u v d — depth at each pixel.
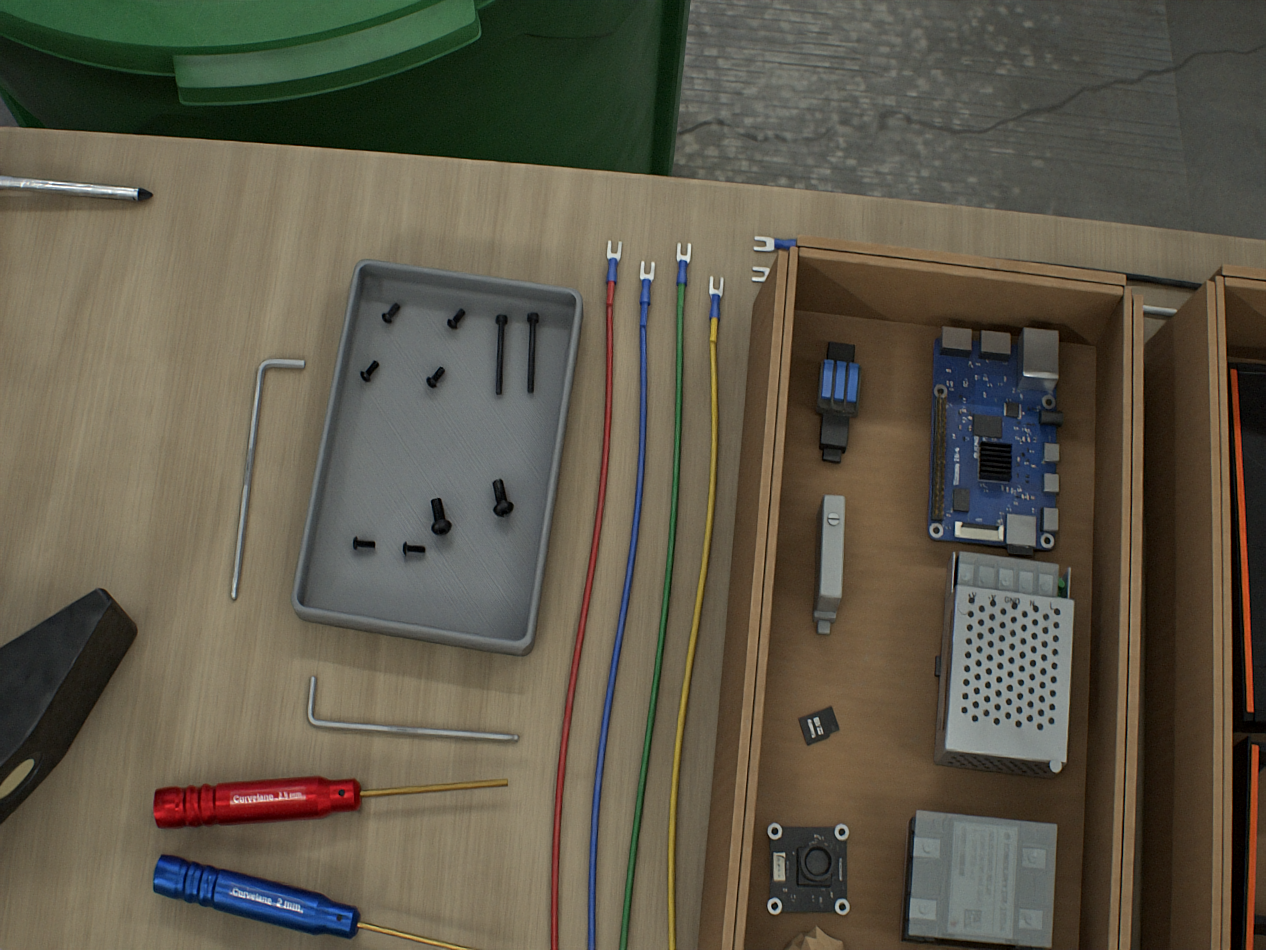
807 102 1.707
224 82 0.912
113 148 0.840
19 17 0.914
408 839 0.741
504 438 0.792
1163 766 0.724
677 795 0.745
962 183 1.682
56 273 0.820
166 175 0.836
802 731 0.751
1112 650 0.719
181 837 0.740
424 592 0.770
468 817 0.744
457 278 0.802
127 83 0.977
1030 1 1.745
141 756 0.751
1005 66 1.721
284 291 0.817
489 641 0.750
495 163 0.837
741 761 0.695
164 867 0.721
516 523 0.780
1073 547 0.775
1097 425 0.787
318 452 0.777
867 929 0.725
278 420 0.798
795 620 0.765
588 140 1.247
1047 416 0.778
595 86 1.192
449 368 0.802
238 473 0.790
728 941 0.674
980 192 1.679
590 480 0.789
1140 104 1.709
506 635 0.765
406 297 0.813
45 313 0.814
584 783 0.748
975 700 0.718
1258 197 1.679
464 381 0.800
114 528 0.782
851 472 0.786
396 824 0.743
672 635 0.768
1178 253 0.823
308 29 0.909
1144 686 0.760
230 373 0.805
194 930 0.728
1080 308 0.772
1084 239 0.825
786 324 0.752
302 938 0.728
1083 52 1.727
